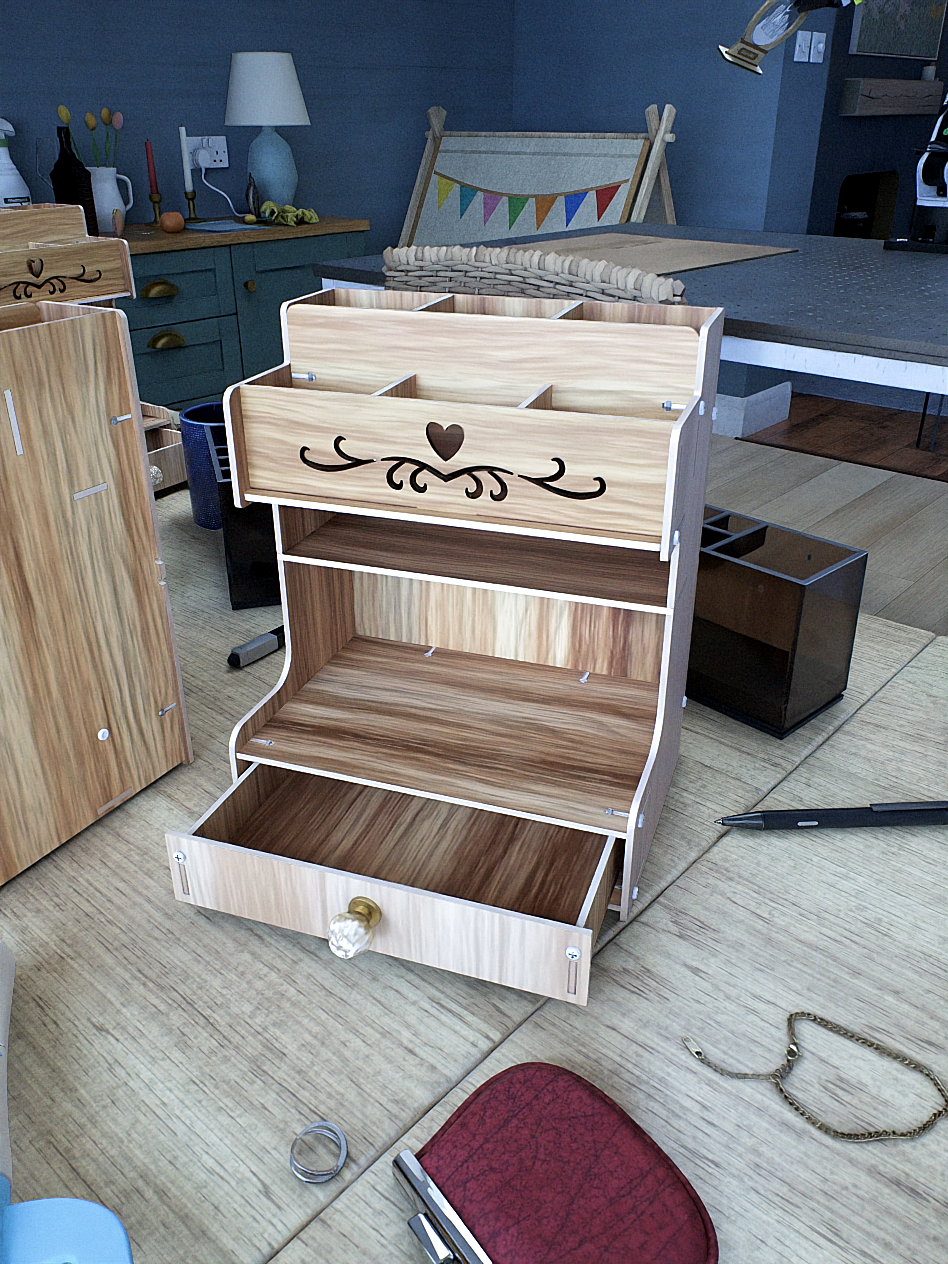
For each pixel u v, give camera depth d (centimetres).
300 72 328.2
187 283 273.1
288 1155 38.4
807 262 174.2
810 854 53.8
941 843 54.6
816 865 53.0
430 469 47.1
